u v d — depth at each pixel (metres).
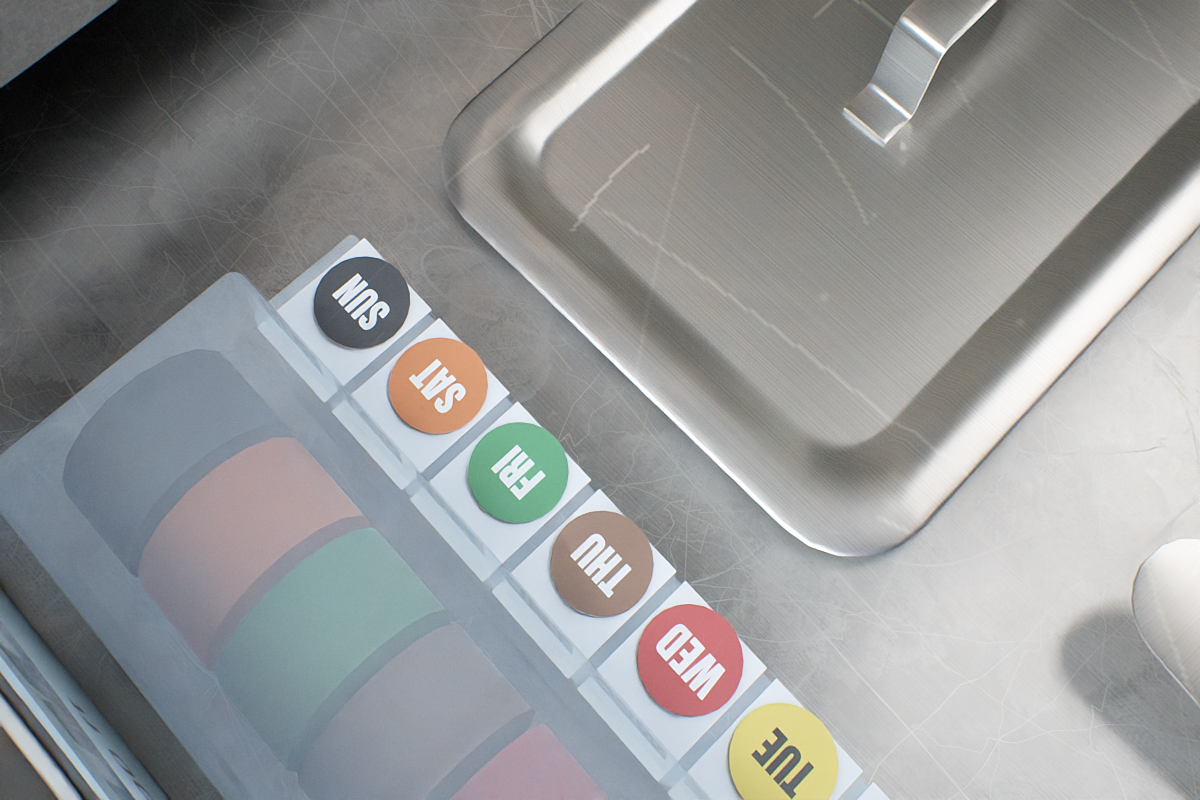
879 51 0.440
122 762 0.328
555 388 0.401
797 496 0.385
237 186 0.424
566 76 0.432
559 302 0.405
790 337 0.405
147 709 0.369
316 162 0.427
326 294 0.373
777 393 0.399
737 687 0.337
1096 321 0.403
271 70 0.439
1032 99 0.433
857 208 0.420
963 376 0.398
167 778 0.363
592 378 0.402
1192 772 0.365
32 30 0.395
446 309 0.410
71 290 0.412
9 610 0.356
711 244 0.416
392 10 0.447
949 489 0.386
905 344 0.405
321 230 0.419
